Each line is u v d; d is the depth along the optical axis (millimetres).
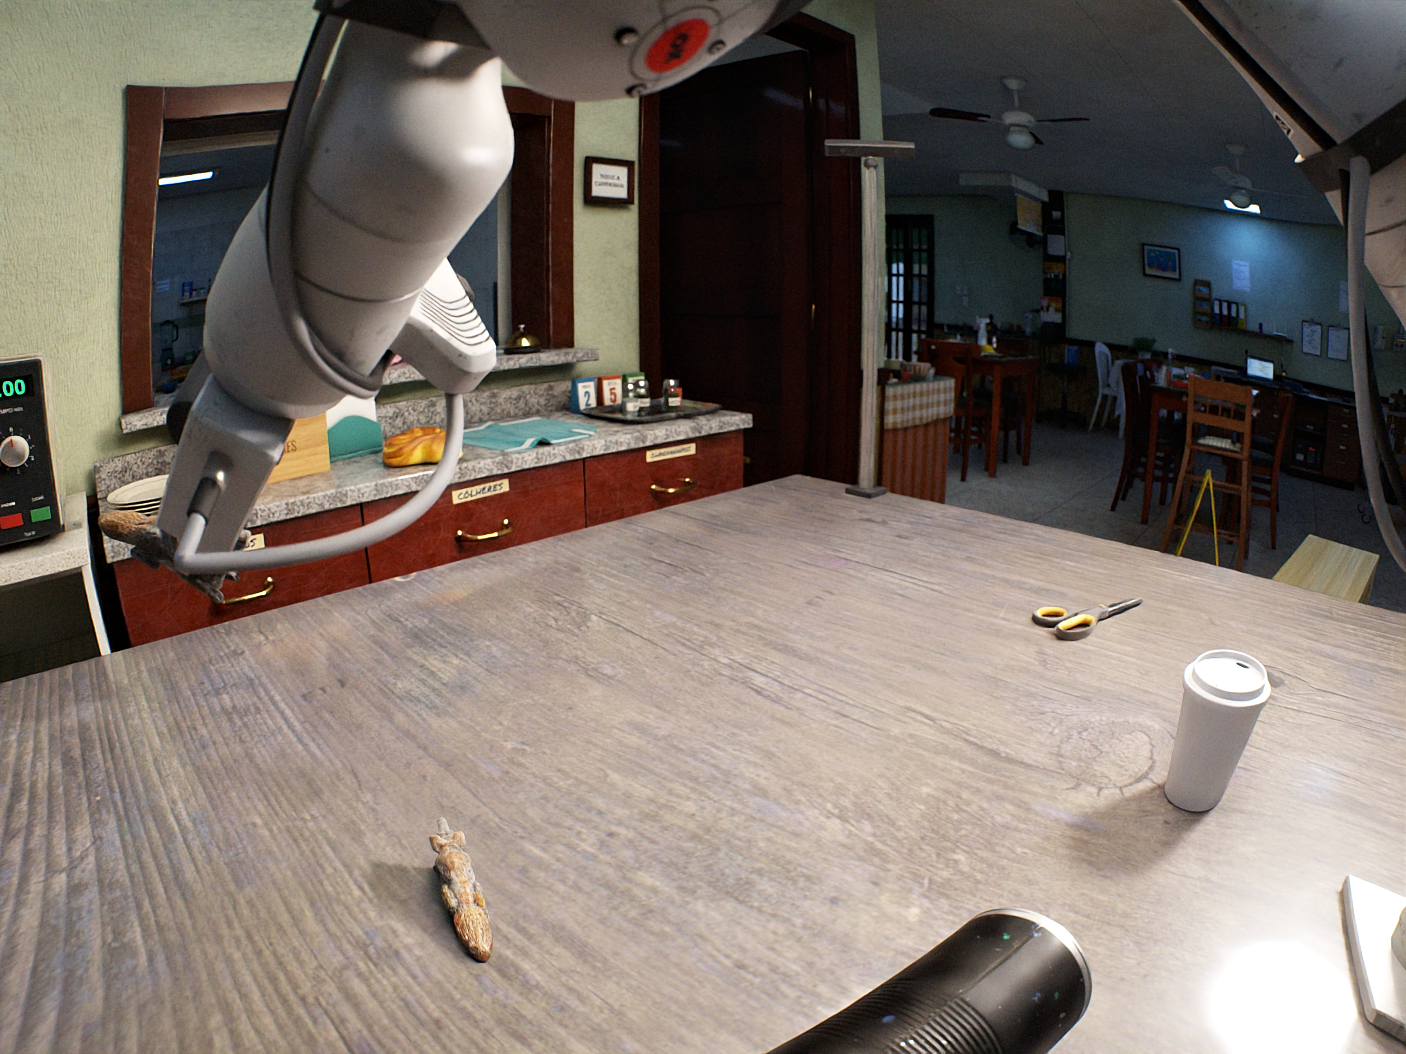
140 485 1072
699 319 3177
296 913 430
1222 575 1052
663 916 474
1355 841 429
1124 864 474
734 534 1294
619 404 1879
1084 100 3529
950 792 601
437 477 275
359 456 1401
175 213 5114
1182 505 3567
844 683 796
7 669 949
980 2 2402
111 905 386
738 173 2890
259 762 609
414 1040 341
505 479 1399
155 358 5332
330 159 179
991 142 5244
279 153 178
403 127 178
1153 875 453
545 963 424
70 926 365
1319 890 390
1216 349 6235
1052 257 7280
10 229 925
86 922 369
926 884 493
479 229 4450
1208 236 5971
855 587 1060
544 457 1433
